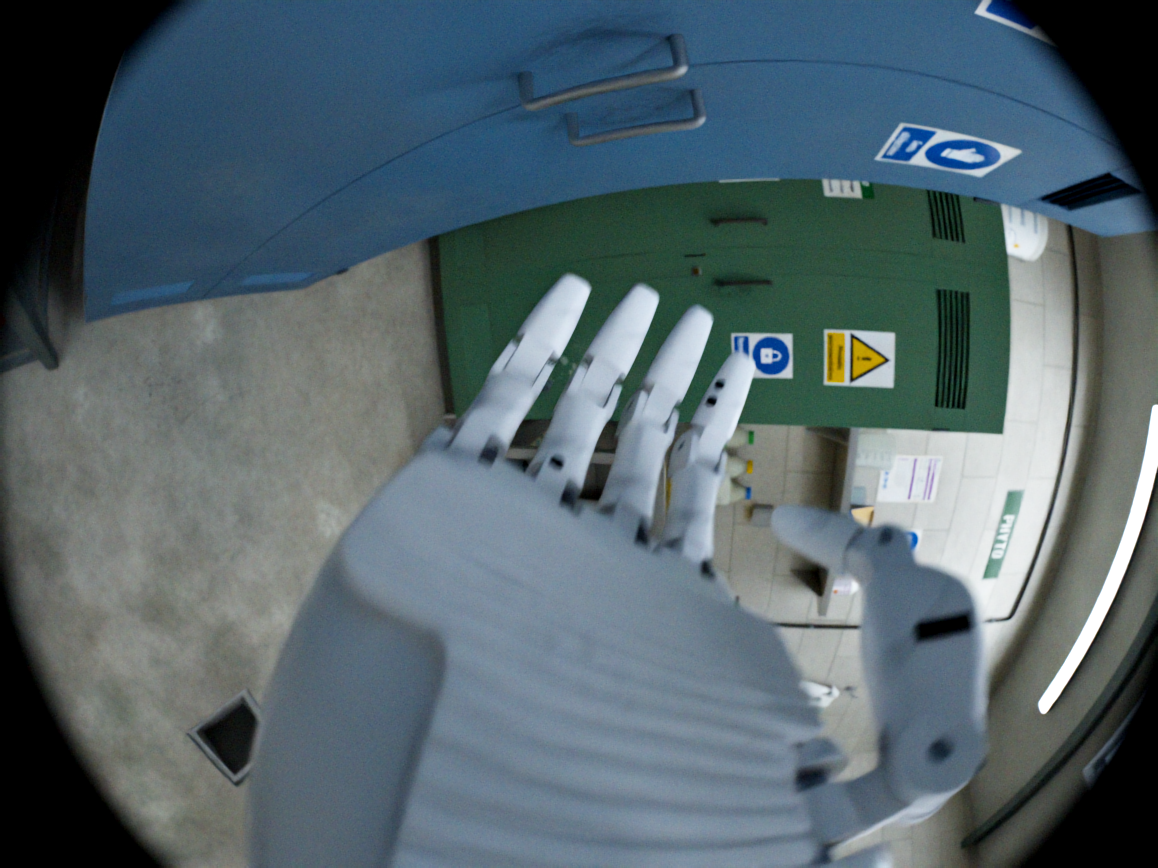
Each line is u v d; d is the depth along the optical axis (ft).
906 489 4.574
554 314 0.367
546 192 1.683
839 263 2.956
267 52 0.346
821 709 5.944
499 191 1.589
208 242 1.114
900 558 0.225
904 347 2.915
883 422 3.167
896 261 2.722
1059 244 2.565
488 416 0.310
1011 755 2.923
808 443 5.000
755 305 3.357
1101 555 2.435
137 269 0.942
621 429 0.402
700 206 3.266
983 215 2.180
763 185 2.996
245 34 0.266
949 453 4.205
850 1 0.330
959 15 0.217
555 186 1.610
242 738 2.348
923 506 4.522
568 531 0.198
